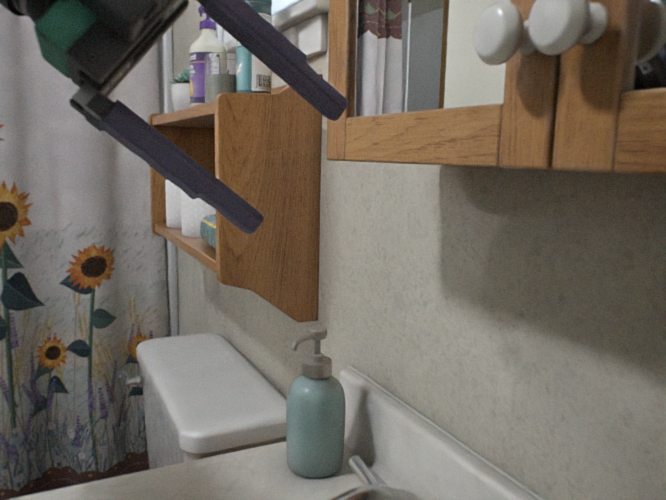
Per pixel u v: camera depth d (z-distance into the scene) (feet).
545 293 1.707
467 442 2.066
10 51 5.377
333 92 1.143
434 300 2.195
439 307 2.170
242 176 2.830
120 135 1.007
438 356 2.192
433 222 2.174
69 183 5.668
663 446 1.404
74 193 5.680
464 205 2.011
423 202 2.224
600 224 1.527
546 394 1.725
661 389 1.400
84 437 5.987
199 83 3.695
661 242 1.380
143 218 6.103
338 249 2.881
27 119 5.611
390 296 2.472
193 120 3.519
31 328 5.754
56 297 5.873
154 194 4.461
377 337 2.588
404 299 2.377
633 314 1.456
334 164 2.870
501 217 1.853
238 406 3.358
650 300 1.413
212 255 3.151
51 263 5.836
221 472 2.439
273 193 2.913
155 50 5.943
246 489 2.320
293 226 2.988
